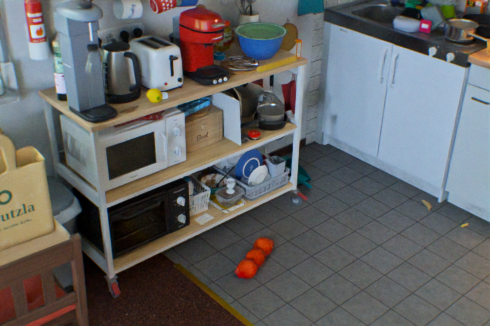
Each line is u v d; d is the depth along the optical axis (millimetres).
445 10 3545
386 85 3604
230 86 2845
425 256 3187
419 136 3546
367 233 3342
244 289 2934
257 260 3020
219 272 3033
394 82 3553
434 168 3541
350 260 3142
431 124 3458
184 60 2847
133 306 2815
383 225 3409
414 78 3443
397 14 3858
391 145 3721
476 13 3512
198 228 3100
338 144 4136
